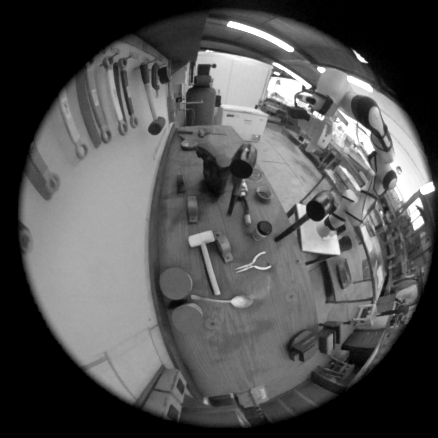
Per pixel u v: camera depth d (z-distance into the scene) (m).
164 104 0.525
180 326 0.263
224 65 1.189
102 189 0.156
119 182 0.222
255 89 1.857
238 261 0.484
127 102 0.135
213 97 1.237
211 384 0.162
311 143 0.257
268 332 0.338
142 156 0.355
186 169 0.707
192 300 0.383
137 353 0.098
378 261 0.567
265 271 0.475
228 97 2.042
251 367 0.236
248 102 2.221
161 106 0.476
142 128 0.312
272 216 0.617
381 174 0.192
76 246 0.078
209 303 0.386
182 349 0.263
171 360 0.187
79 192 0.090
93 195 0.128
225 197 0.634
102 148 0.132
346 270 1.112
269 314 0.381
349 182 0.909
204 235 0.462
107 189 0.174
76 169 0.074
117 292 0.149
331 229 0.632
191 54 0.252
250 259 0.494
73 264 0.063
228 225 0.558
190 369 0.207
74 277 0.057
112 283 0.144
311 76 1.211
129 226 0.266
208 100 1.237
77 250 0.078
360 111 0.075
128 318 0.142
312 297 0.421
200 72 0.774
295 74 1.454
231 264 0.474
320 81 0.103
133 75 0.102
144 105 0.268
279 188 2.028
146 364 0.091
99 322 0.063
